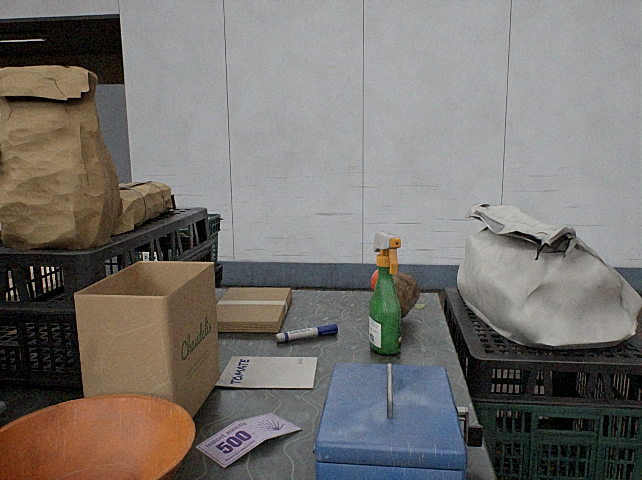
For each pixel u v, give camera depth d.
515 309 1.197
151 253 1.052
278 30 4.470
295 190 4.694
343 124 4.546
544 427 1.733
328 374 0.927
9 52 7.971
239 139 4.671
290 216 4.741
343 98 4.508
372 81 4.456
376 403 0.664
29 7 4.676
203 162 4.744
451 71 4.371
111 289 0.797
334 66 4.470
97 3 4.603
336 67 4.470
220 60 4.569
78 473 0.628
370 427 0.609
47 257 0.842
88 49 7.801
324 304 1.322
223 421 0.775
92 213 0.860
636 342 1.227
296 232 4.760
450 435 0.590
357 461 0.575
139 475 0.626
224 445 0.704
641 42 4.172
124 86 4.907
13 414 0.801
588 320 1.168
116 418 0.662
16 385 0.897
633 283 4.490
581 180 4.406
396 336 0.996
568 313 1.152
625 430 1.313
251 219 4.786
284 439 0.726
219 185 4.765
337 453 0.576
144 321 0.694
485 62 4.329
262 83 4.563
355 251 4.729
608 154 4.346
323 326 1.107
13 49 7.721
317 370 0.942
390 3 4.332
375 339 1.011
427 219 4.607
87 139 0.853
